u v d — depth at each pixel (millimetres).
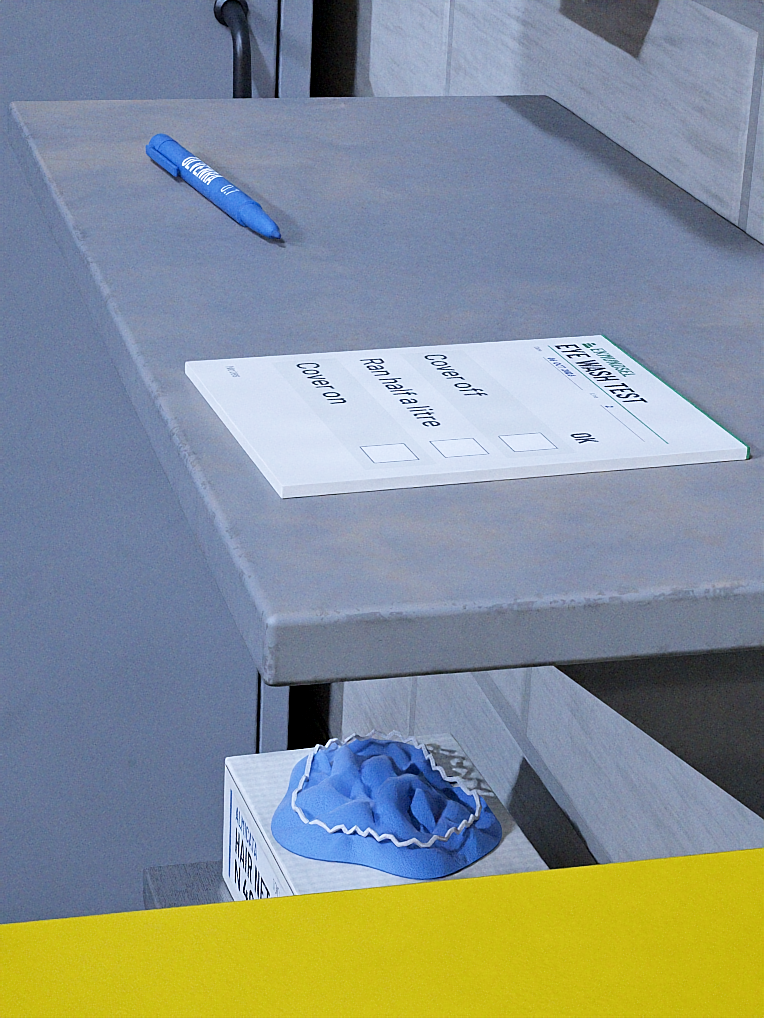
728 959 492
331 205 912
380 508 626
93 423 1476
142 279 809
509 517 624
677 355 759
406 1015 468
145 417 720
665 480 655
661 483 653
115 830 1593
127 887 1612
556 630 581
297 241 863
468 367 726
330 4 1539
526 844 1094
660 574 594
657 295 821
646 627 588
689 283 836
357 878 1059
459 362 730
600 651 587
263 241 861
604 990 479
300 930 495
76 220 875
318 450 653
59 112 1039
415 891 512
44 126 1013
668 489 649
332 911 503
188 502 654
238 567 590
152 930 492
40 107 1046
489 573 589
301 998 472
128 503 1503
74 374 1461
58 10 1372
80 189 917
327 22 1550
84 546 1507
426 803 1094
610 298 815
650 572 595
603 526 622
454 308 795
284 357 726
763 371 748
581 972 485
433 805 1101
